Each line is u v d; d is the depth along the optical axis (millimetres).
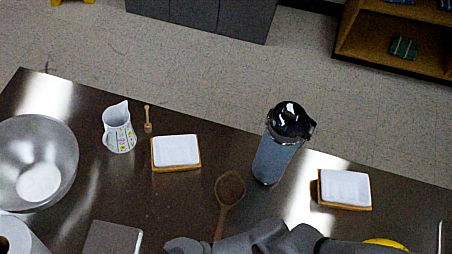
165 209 977
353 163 1028
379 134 2144
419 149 2093
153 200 989
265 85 2325
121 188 1007
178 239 810
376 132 2150
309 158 1038
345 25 2217
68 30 2583
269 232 677
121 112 1021
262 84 2330
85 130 1096
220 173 1022
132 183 1013
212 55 2450
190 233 945
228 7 2331
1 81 2383
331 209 967
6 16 2661
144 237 943
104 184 1014
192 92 2311
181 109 2253
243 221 957
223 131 1085
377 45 2315
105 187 1009
